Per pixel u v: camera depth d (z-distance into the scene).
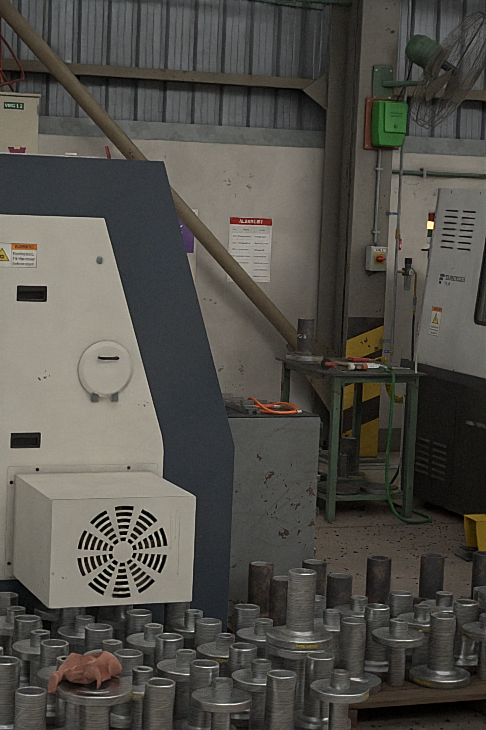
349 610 6.240
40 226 6.128
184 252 6.340
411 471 9.536
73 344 6.220
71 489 5.934
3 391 6.148
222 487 6.499
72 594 5.786
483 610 6.399
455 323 9.581
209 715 5.236
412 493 9.554
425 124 11.087
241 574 6.885
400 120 10.985
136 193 6.250
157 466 6.387
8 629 5.772
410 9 11.001
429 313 9.875
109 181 6.209
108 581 5.851
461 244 9.613
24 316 6.144
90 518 5.778
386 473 9.377
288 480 6.912
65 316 6.198
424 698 5.822
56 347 6.199
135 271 6.282
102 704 4.879
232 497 6.518
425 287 9.953
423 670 6.014
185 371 6.394
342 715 5.244
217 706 5.034
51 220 6.140
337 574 6.574
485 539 8.513
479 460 9.168
